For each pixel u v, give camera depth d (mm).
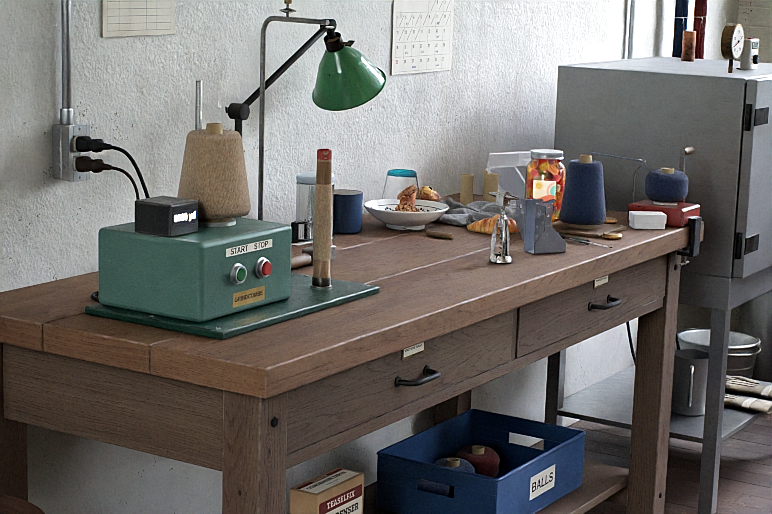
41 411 2751
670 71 4276
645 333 3932
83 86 3022
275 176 3591
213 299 2629
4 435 2812
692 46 4742
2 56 2836
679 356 4599
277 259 2771
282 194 3623
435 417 4300
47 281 3006
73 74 2995
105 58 3065
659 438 3960
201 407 2554
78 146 2946
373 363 2754
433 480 3634
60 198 3008
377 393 2778
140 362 2539
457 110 4263
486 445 4080
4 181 2878
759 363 5611
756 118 4111
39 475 3055
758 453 4920
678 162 4236
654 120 4255
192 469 3466
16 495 2857
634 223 3782
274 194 3597
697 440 4332
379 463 3709
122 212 3163
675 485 4592
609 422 4467
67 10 2927
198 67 3309
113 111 3103
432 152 4178
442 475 3619
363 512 3706
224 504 2538
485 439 4079
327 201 2891
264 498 2511
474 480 3575
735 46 4254
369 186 3935
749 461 4838
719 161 4174
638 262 3597
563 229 3692
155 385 2601
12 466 2839
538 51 4627
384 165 3983
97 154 3080
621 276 3640
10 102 2866
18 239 2927
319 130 3718
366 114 3882
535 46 4607
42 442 3050
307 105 3663
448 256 3355
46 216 2982
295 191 3666
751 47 4423
